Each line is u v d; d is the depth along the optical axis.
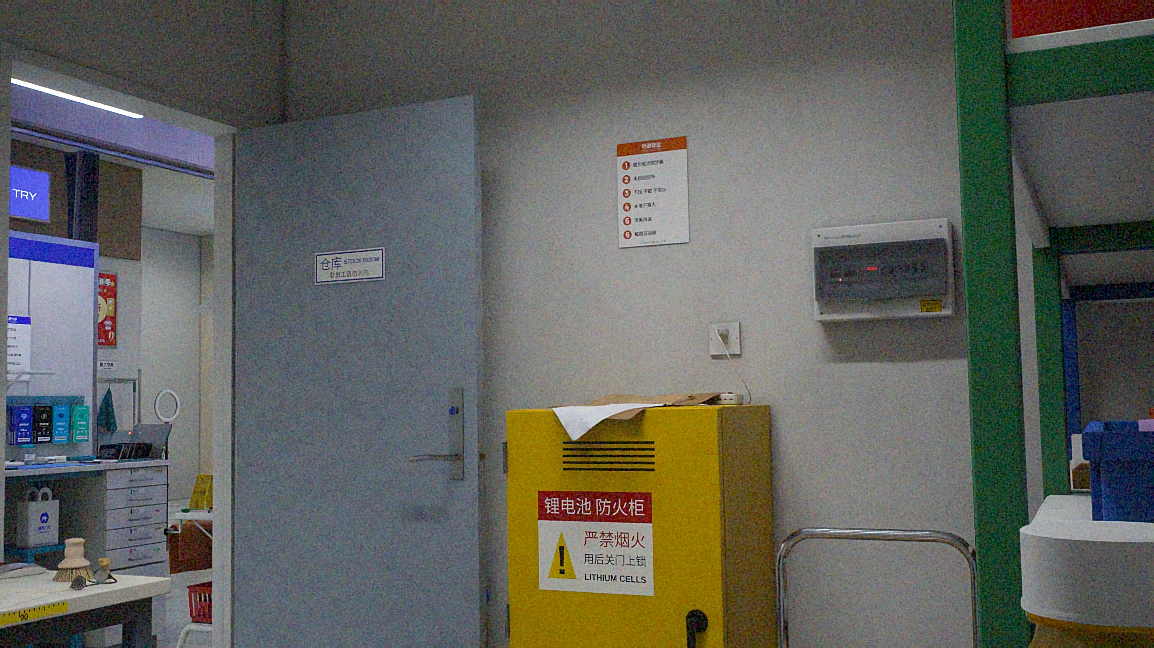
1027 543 0.233
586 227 3.267
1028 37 0.856
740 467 2.741
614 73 3.257
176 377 14.787
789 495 2.975
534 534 2.788
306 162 3.419
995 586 0.839
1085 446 0.869
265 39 3.691
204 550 3.848
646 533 2.664
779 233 3.026
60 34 2.956
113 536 5.203
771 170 3.045
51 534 5.023
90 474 5.136
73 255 5.662
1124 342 2.661
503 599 3.313
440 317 3.189
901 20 2.922
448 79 3.494
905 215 2.890
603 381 3.217
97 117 5.953
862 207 2.937
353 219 3.334
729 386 3.060
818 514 2.940
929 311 2.784
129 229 9.505
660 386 3.144
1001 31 0.859
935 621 2.804
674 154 3.161
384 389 3.255
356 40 3.650
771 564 2.948
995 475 0.843
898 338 2.880
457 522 3.129
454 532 3.131
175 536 3.784
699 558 2.607
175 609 6.512
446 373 3.171
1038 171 1.303
